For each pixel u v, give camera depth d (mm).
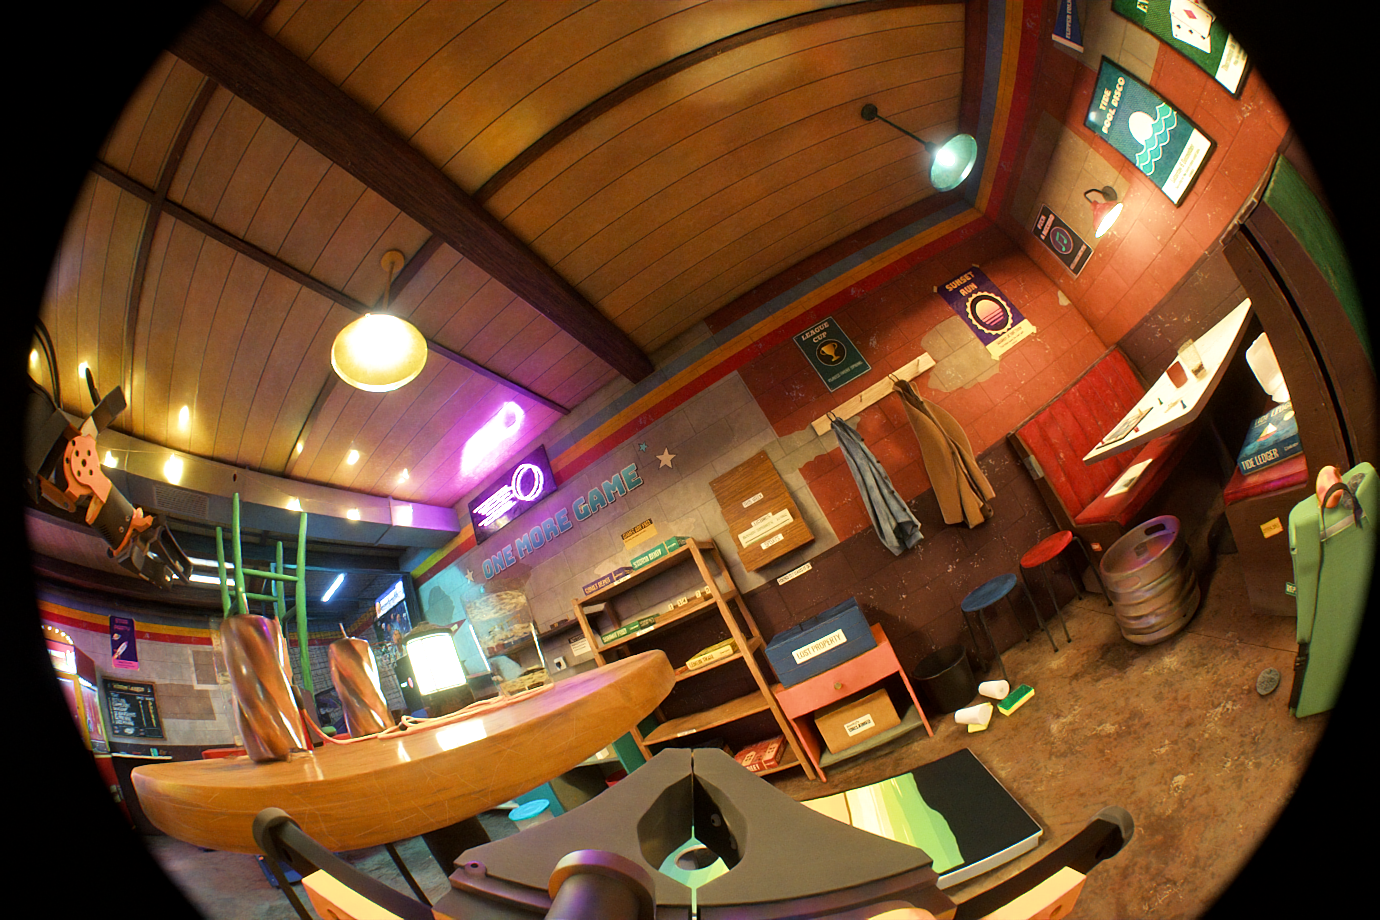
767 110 1286
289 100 297
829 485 2043
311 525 1757
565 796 1697
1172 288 798
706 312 2492
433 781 93
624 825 57
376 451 1999
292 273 843
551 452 2749
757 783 79
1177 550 592
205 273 497
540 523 2654
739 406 2318
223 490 1059
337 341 812
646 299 2150
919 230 2132
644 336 2437
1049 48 529
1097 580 1125
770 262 2291
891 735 1306
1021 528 1613
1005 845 403
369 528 2185
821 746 1554
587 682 280
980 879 382
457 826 208
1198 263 555
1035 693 1000
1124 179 729
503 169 1093
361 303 1204
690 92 1108
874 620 1806
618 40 800
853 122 1444
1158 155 439
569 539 2538
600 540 2452
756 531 1982
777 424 2215
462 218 1084
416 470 2392
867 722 1417
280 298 883
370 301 1228
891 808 796
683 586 2201
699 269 2111
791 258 2329
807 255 2357
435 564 3028
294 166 540
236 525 544
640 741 1734
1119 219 919
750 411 2288
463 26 510
